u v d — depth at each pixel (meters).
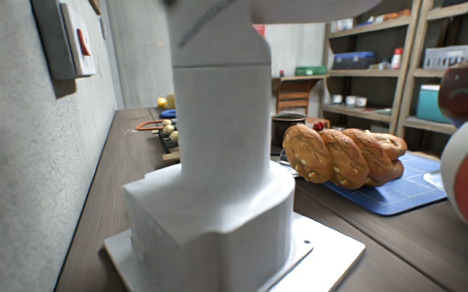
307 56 2.865
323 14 0.173
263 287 0.190
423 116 2.064
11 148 0.185
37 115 0.242
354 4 0.167
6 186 0.171
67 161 0.314
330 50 2.962
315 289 0.194
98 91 0.707
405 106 2.126
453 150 0.199
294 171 0.412
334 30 2.904
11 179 0.178
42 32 0.287
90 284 0.216
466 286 0.205
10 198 0.174
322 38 2.873
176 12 0.155
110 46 2.063
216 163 0.179
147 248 0.197
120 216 0.316
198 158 0.183
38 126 0.240
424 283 0.207
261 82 0.173
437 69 1.878
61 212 0.266
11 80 0.202
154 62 2.270
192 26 0.152
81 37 0.319
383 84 2.749
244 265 0.169
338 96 2.934
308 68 2.642
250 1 0.157
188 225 0.157
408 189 0.351
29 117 0.224
